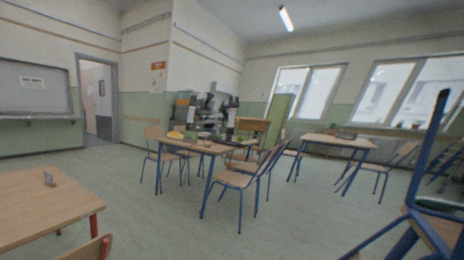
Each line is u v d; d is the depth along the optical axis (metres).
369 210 2.229
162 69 3.611
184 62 3.791
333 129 4.565
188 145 1.720
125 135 5.017
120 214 1.872
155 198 2.235
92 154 3.982
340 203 2.367
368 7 3.372
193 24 3.630
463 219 0.619
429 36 3.527
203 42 4.005
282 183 2.932
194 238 1.585
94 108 5.850
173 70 3.632
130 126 4.766
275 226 1.814
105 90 4.820
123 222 1.748
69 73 3.708
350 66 4.310
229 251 1.461
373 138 4.328
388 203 2.441
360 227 1.875
